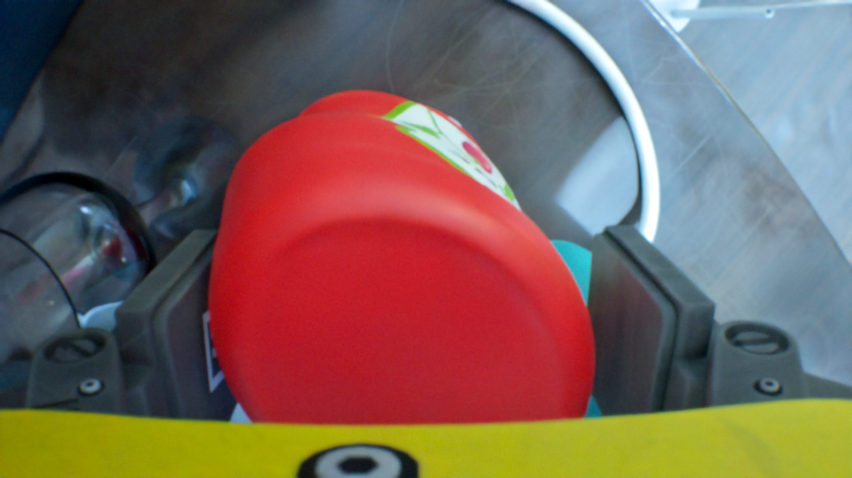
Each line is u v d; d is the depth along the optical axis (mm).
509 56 224
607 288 107
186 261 95
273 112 228
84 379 64
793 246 250
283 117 228
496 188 115
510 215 88
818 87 1112
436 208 82
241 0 214
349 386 90
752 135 235
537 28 221
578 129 233
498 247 84
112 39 215
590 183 239
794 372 65
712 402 61
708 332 80
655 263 94
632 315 94
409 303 87
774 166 239
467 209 84
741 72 1103
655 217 231
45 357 70
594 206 242
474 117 231
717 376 66
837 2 561
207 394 94
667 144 235
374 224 82
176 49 218
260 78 223
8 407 65
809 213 246
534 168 237
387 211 82
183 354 85
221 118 227
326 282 85
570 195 241
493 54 224
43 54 215
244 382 89
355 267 85
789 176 241
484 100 229
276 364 89
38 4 183
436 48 223
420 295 86
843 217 1201
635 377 91
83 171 231
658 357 82
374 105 151
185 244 103
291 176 86
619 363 99
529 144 234
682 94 229
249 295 85
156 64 220
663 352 82
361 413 92
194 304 91
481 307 87
